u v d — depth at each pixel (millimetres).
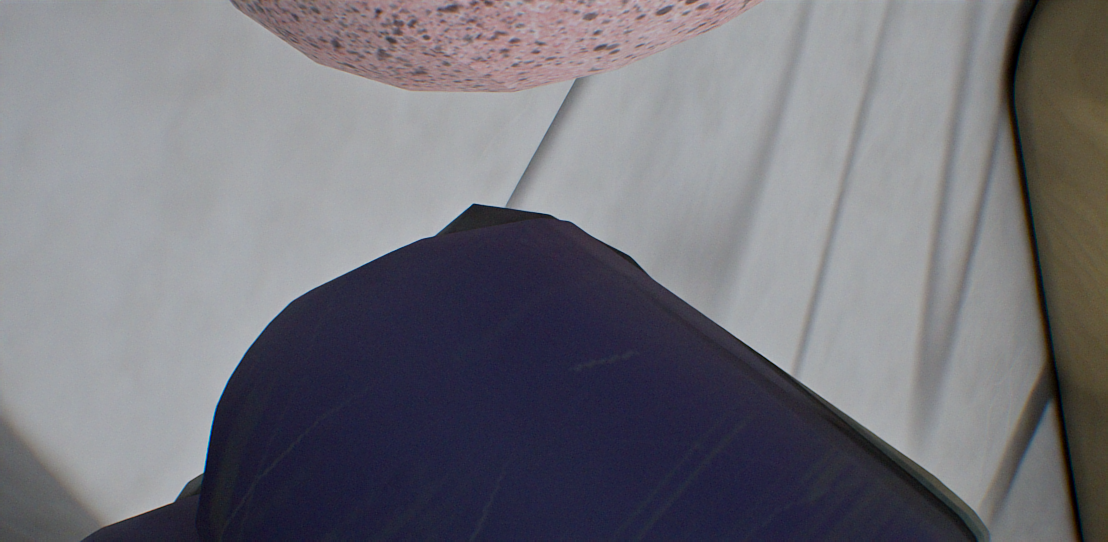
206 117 187
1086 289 335
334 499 69
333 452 70
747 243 267
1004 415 347
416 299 71
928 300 313
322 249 204
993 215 323
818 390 293
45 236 176
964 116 307
